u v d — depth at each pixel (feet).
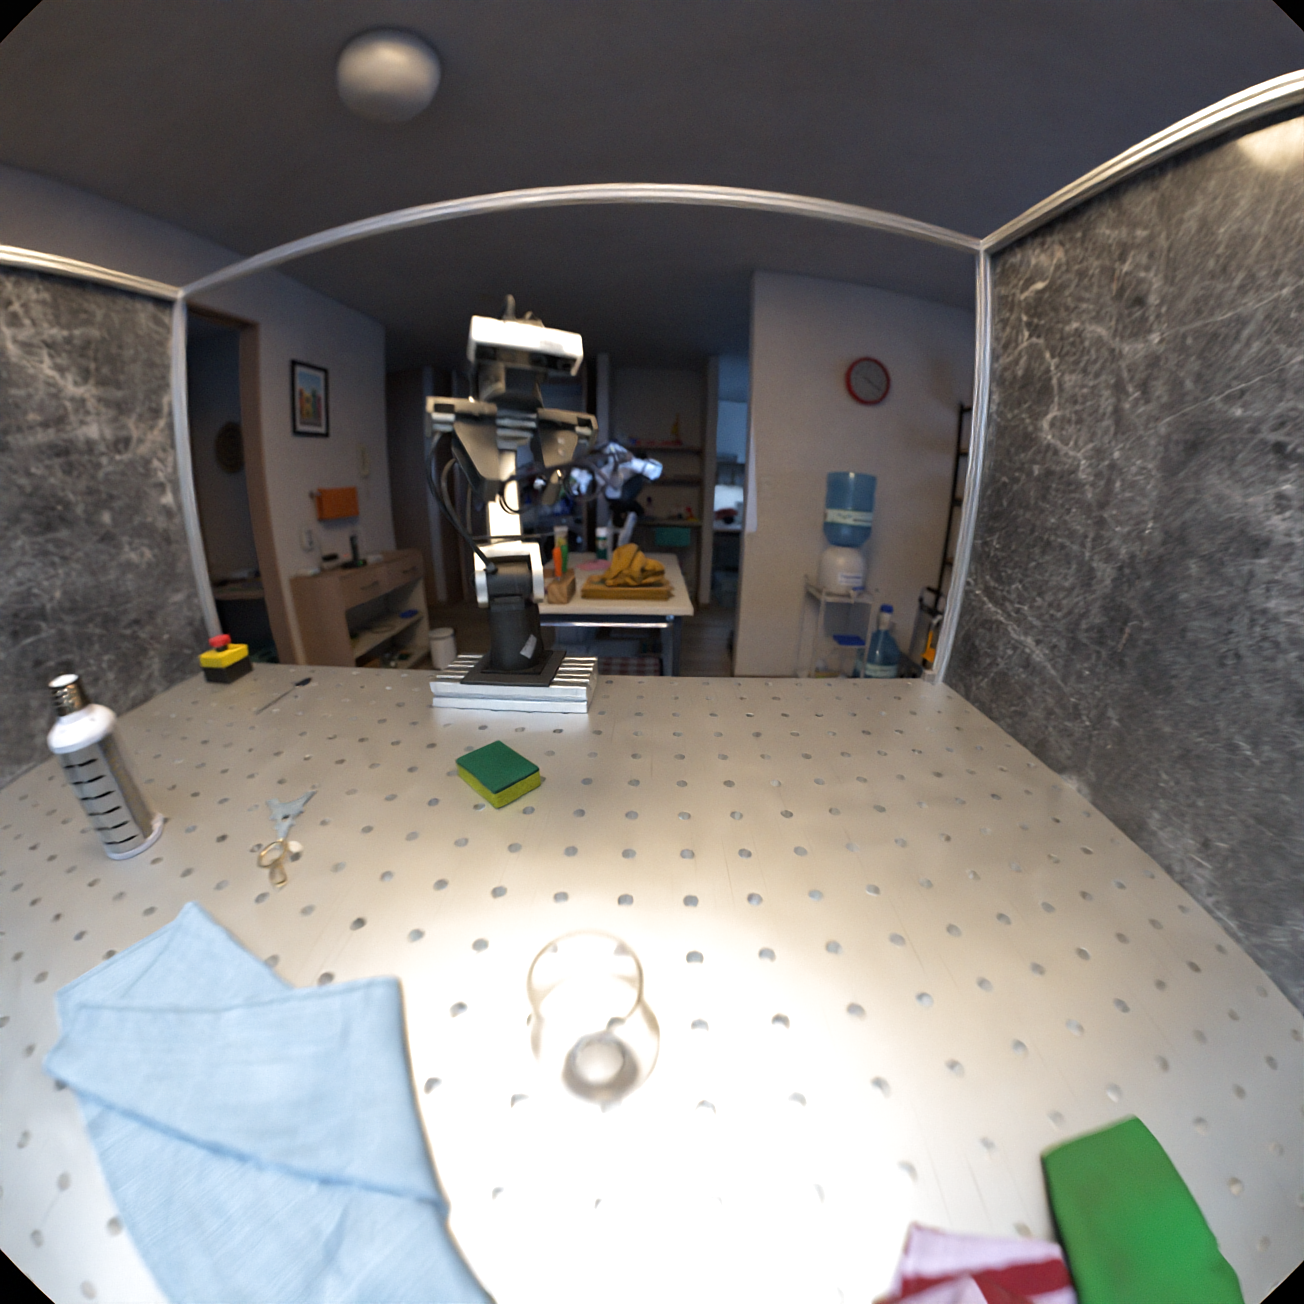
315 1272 0.215
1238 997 0.458
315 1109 0.464
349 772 1.465
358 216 3.990
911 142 2.796
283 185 2.926
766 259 5.973
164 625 1.889
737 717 1.990
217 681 2.055
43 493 1.051
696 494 14.847
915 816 1.329
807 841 1.255
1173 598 0.971
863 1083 0.599
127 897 0.734
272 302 4.811
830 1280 0.290
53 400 0.989
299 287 5.266
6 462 0.825
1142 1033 0.510
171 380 1.671
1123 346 1.004
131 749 1.352
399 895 0.996
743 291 7.326
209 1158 0.311
